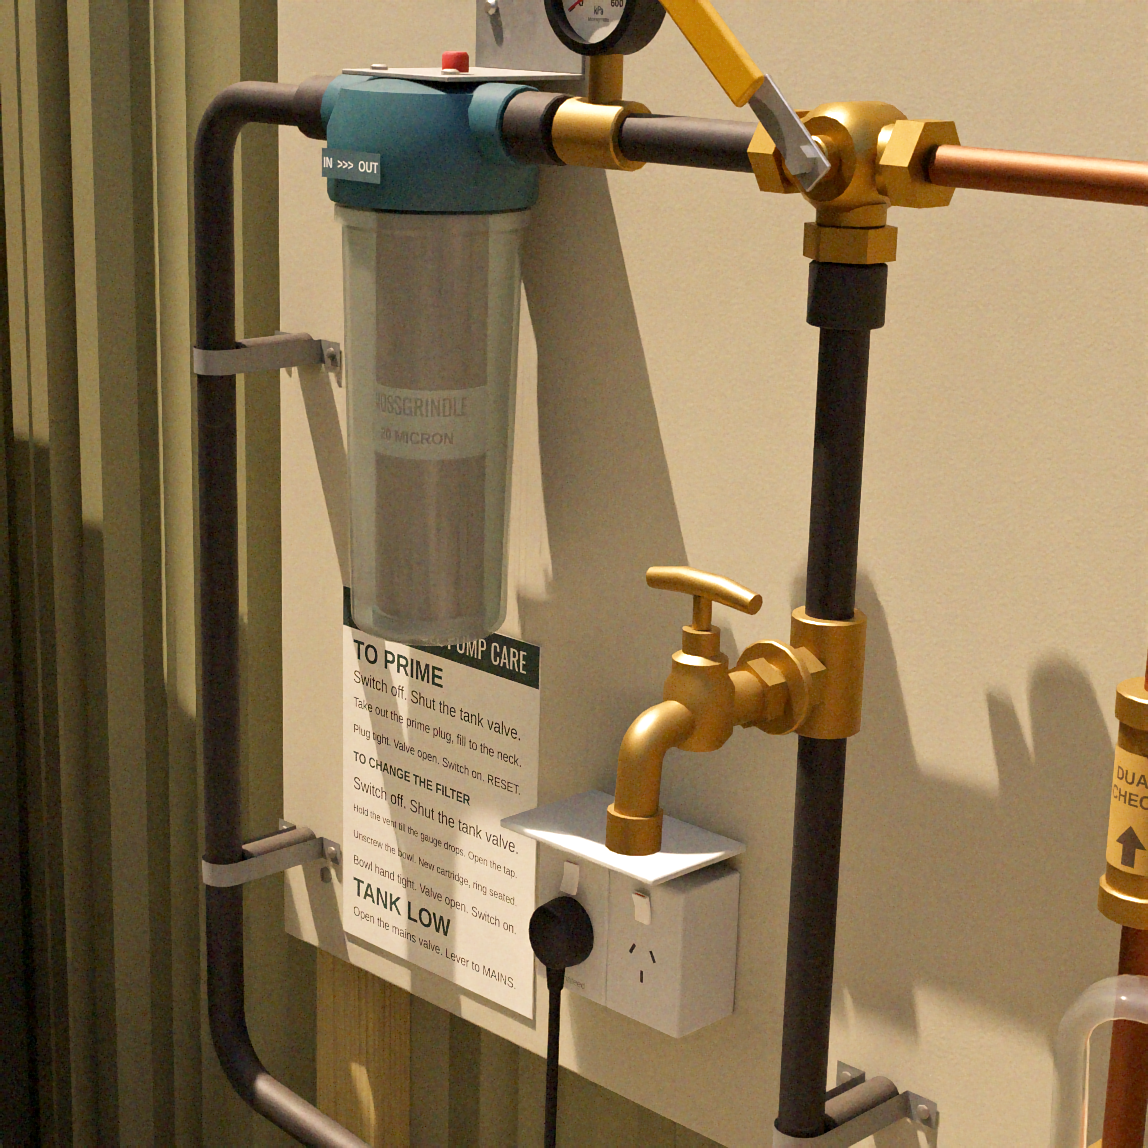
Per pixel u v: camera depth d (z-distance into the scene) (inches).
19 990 83.19
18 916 82.47
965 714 46.68
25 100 71.17
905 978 48.96
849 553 44.22
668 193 50.10
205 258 56.79
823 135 41.89
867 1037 50.00
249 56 64.03
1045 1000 46.42
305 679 62.35
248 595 67.97
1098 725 44.44
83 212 70.72
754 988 52.19
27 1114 84.48
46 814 77.52
